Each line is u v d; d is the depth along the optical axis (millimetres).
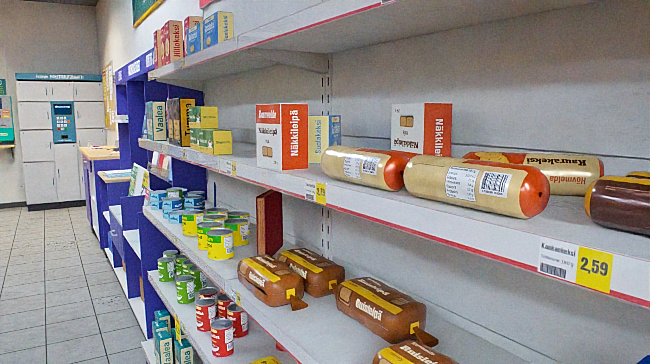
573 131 733
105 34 5831
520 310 846
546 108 770
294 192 857
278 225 1531
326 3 821
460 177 551
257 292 1102
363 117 1215
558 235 442
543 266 432
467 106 916
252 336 1636
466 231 511
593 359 730
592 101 702
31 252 4295
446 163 582
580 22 706
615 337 697
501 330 887
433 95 993
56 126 6150
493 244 481
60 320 2867
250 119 1862
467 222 509
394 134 955
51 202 6253
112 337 2661
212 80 2228
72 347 2531
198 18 1800
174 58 1887
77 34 6561
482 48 872
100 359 2412
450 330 963
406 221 596
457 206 585
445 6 733
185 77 2152
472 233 504
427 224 563
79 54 6611
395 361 713
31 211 6147
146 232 2340
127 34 4389
